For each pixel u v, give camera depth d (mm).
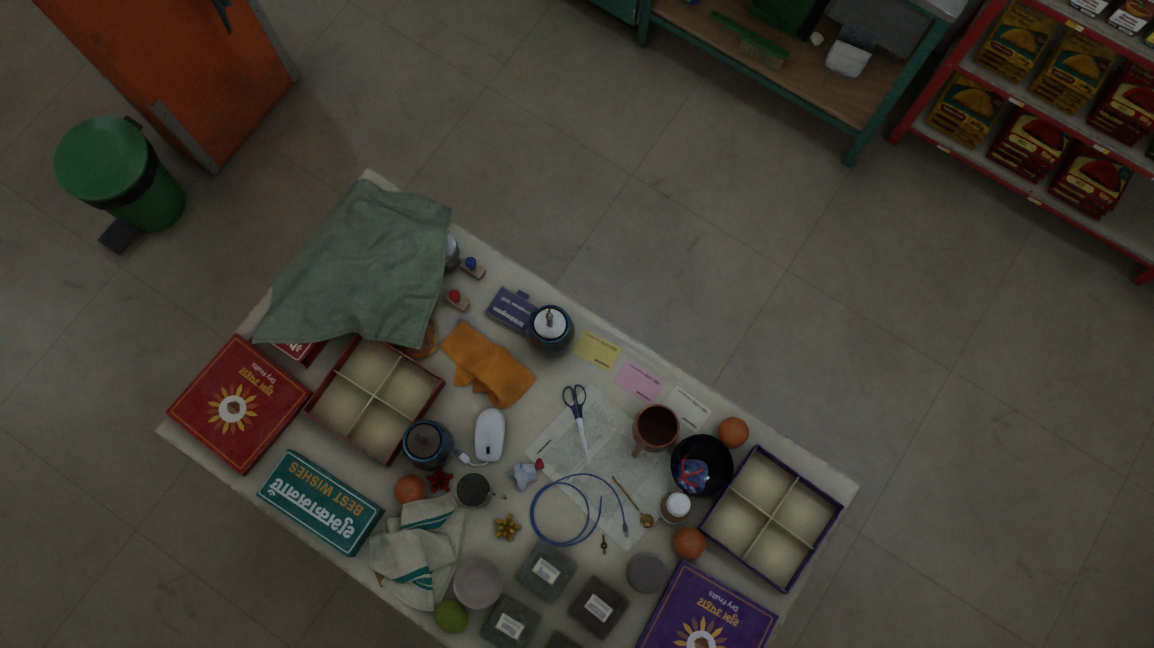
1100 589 2561
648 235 2853
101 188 2497
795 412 2697
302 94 2984
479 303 1909
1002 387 2724
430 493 1797
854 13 2831
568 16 3075
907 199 2895
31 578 2547
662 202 2885
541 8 3083
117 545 2574
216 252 2826
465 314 1902
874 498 2628
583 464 1814
